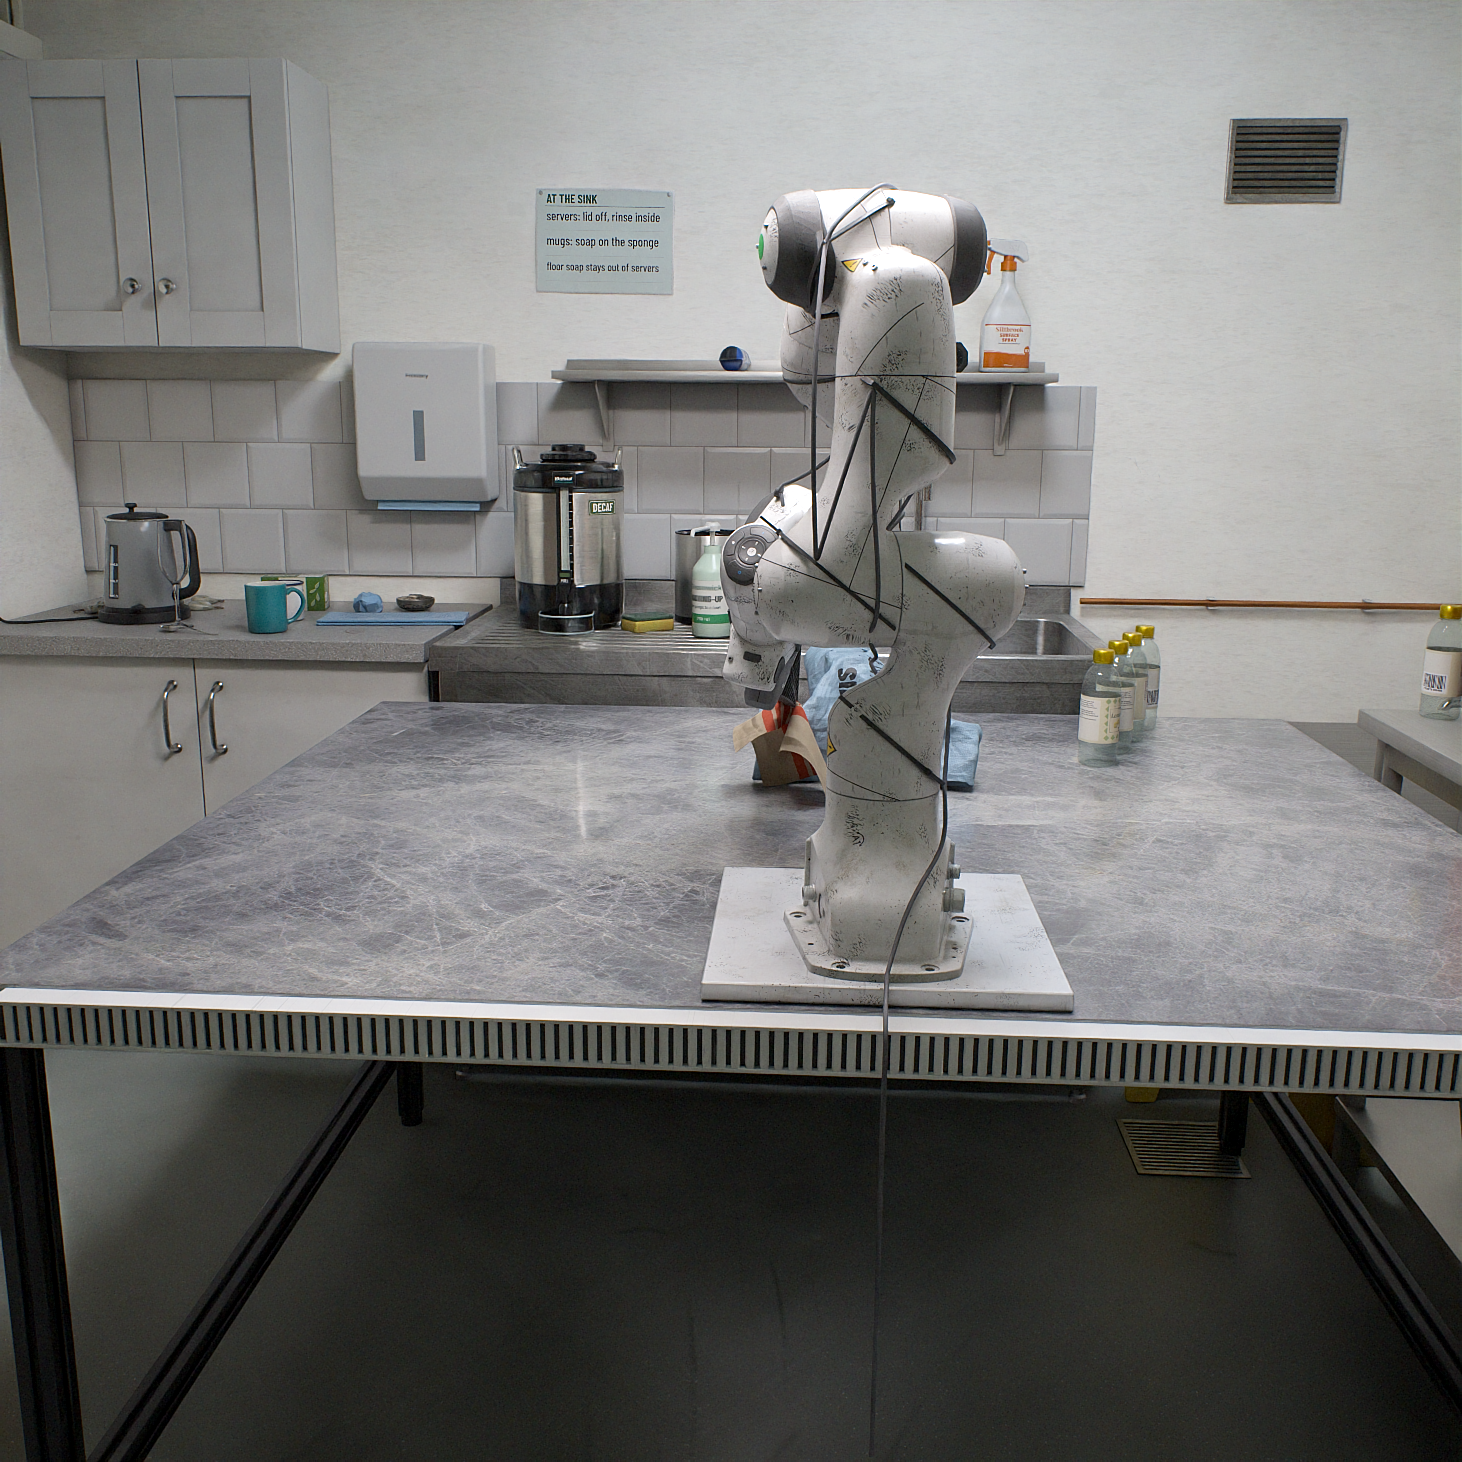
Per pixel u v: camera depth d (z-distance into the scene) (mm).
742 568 1560
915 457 1247
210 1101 2759
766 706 1741
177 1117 2695
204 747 2787
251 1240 1921
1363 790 1981
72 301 2914
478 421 3026
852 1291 2175
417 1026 1228
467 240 3081
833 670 1972
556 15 2971
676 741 2246
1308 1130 2237
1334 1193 2055
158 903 1485
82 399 3203
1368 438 3045
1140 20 2899
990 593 1283
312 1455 1823
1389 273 2971
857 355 1244
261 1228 1956
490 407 3076
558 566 2819
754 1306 2136
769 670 1663
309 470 3204
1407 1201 2060
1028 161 2971
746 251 3047
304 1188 2054
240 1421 1884
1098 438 3082
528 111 3015
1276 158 2929
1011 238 3006
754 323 3078
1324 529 3092
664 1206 2405
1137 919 1461
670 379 2913
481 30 2987
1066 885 1566
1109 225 2987
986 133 2965
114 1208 2385
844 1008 1235
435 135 3038
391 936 1397
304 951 1356
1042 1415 1908
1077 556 3131
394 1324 2087
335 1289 2170
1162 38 2904
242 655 2710
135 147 2832
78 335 2921
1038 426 3077
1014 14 2912
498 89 3010
